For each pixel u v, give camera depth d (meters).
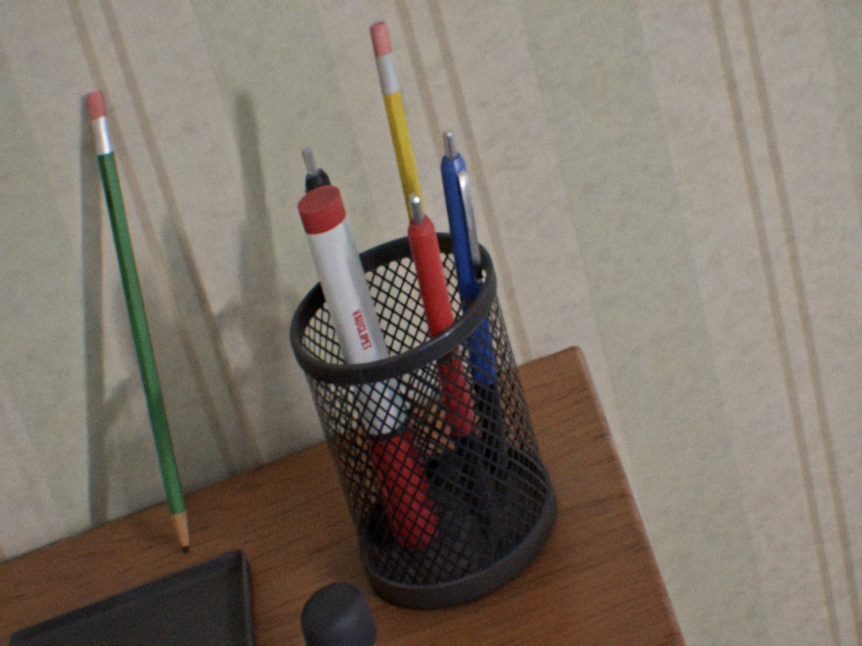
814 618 0.960
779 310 0.885
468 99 0.821
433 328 0.692
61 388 0.847
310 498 0.821
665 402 0.896
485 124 0.827
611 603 0.706
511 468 0.725
